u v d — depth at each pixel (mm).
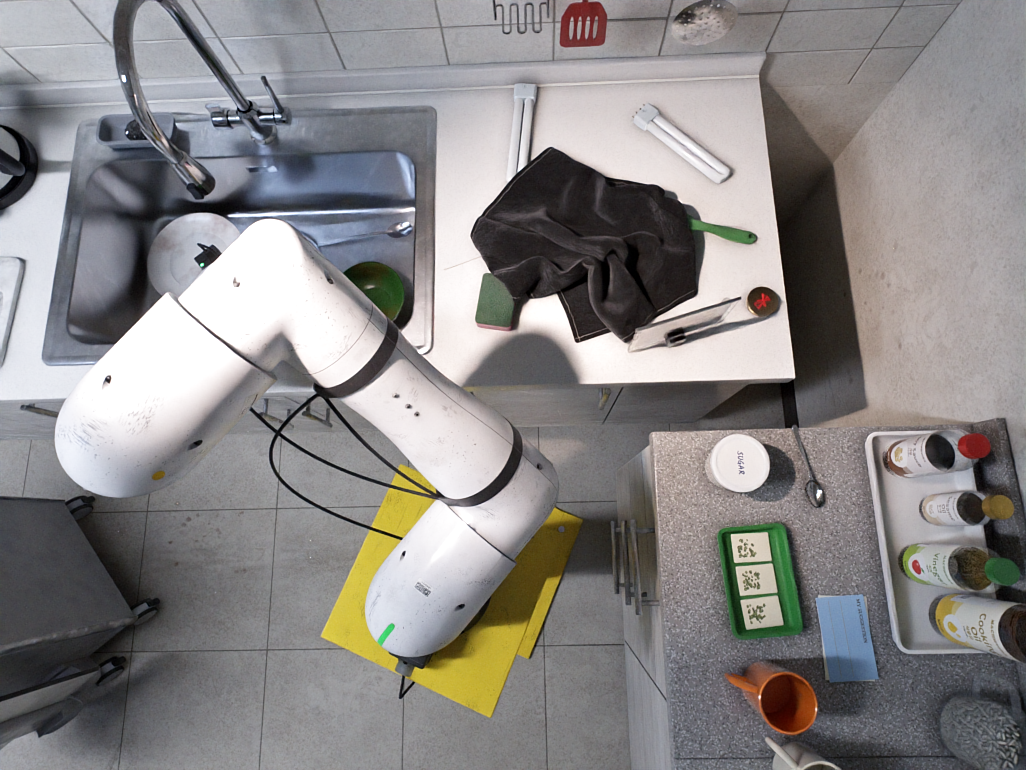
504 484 773
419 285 1171
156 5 1073
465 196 1211
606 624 1833
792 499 1061
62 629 1534
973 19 1073
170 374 543
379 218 1417
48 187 1249
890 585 997
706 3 1010
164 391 543
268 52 1184
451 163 1229
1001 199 1020
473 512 796
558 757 1759
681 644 1016
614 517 1901
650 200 1145
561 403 1507
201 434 572
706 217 1183
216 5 1076
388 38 1156
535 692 1799
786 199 1768
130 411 536
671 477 1077
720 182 1188
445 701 1802
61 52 1173
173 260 1402
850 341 1531
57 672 1673
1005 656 857
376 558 1030
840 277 1573
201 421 565
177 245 1410
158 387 541
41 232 1227
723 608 1026
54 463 2002
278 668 1839
